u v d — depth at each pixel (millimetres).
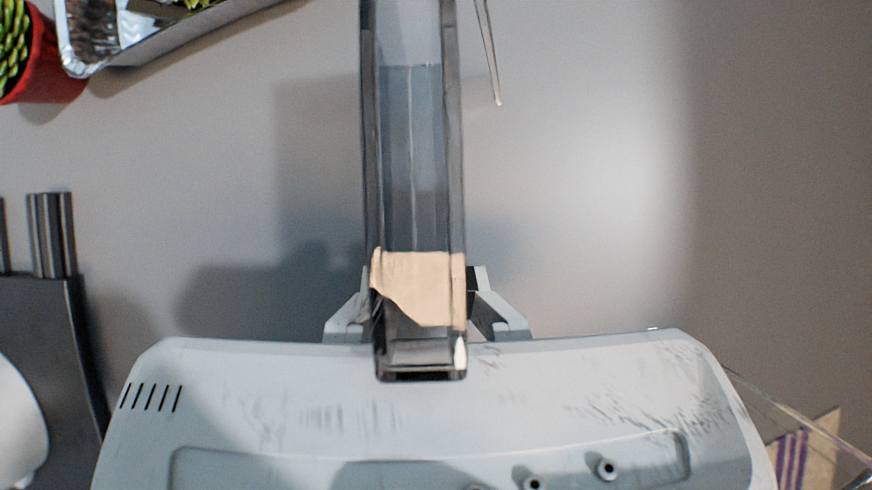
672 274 280
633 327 285
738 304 283
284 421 93
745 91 263
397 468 88
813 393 294
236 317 285
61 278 261
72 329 251
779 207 273
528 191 274
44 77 214
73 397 258
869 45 254
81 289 284
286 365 107
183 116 268
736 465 77
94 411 262
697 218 275
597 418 96
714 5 255
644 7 257
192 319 286
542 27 260
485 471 87
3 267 273
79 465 267
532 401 101
